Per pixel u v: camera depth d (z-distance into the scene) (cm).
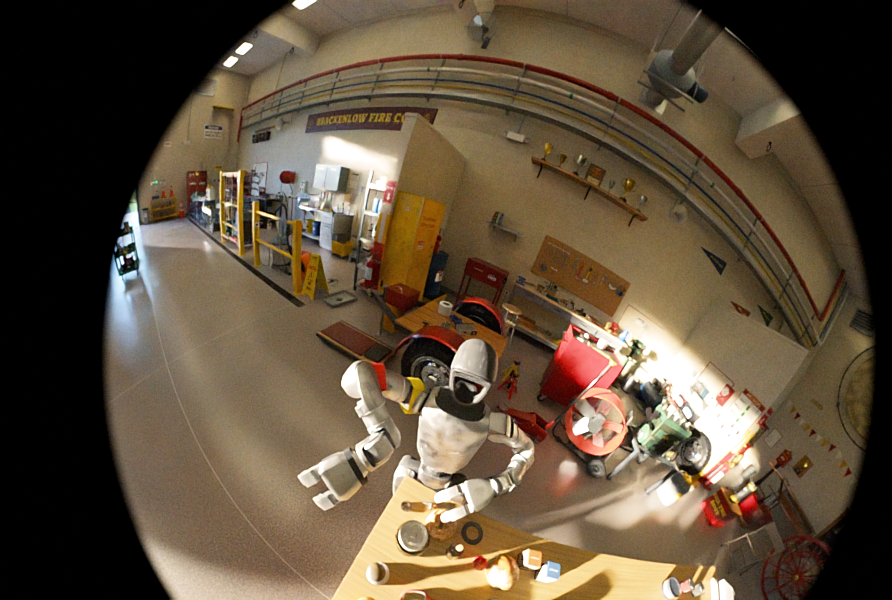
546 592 44.7
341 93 268.9
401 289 206.1
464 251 406.4
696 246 270.4
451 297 441.5
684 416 270.3
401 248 258.0
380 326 244.2
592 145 257.4
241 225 227.2
